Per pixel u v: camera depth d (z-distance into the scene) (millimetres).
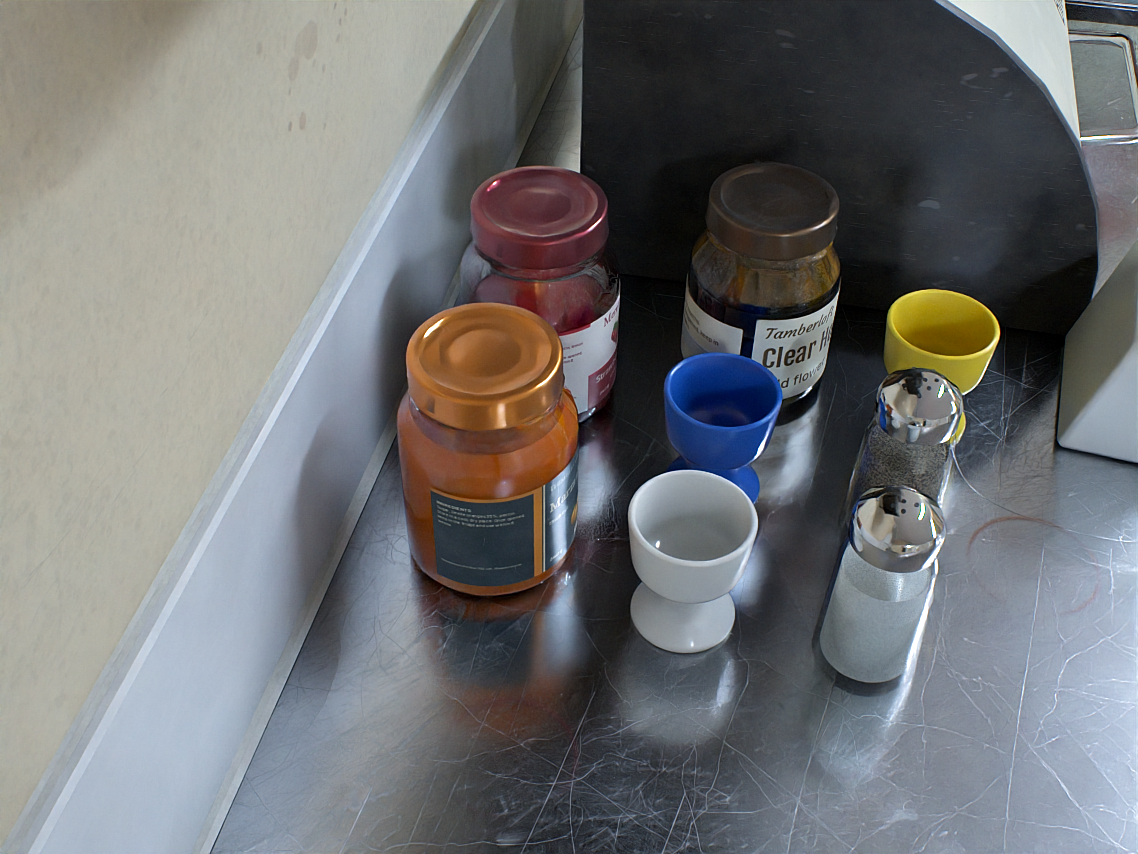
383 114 575
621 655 536
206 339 433
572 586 562
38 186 325
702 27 612
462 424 494
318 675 527
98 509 379
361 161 556
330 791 490
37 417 340
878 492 485
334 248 540
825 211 589
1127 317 599
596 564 571
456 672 529
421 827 480
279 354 498
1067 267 656
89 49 338
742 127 642
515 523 523
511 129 786
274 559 503
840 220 665
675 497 535
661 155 662
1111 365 593
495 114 741
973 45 591
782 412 641
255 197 454
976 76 600
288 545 516
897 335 592
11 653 345
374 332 583
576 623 548
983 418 640
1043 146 616
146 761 418
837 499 600
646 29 618
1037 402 648
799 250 583
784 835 480
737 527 528
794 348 614
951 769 500
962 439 629
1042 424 637
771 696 523
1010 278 667
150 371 398
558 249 561
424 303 656
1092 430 612
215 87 411
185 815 456
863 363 667
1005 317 683
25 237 322
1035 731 513
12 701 349
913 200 649
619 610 553
